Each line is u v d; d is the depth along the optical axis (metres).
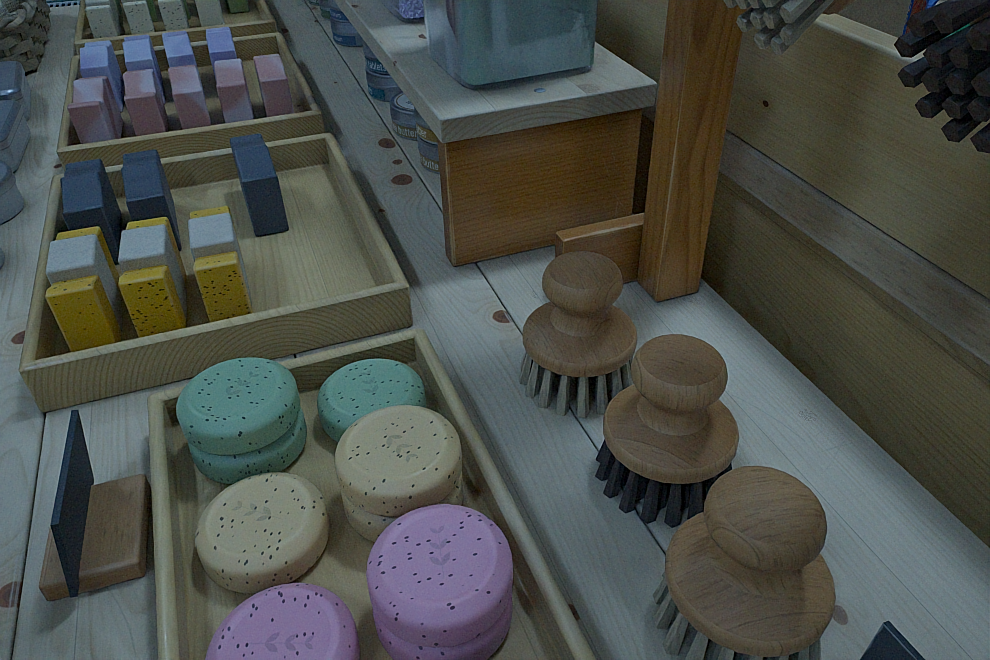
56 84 0.928
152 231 0.524
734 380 0.490
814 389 0.482
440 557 0.326
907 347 0.461
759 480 0.314
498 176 0.567
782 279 0.556
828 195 0.468
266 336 0.504
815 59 0.453
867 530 0.399
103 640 0.360
